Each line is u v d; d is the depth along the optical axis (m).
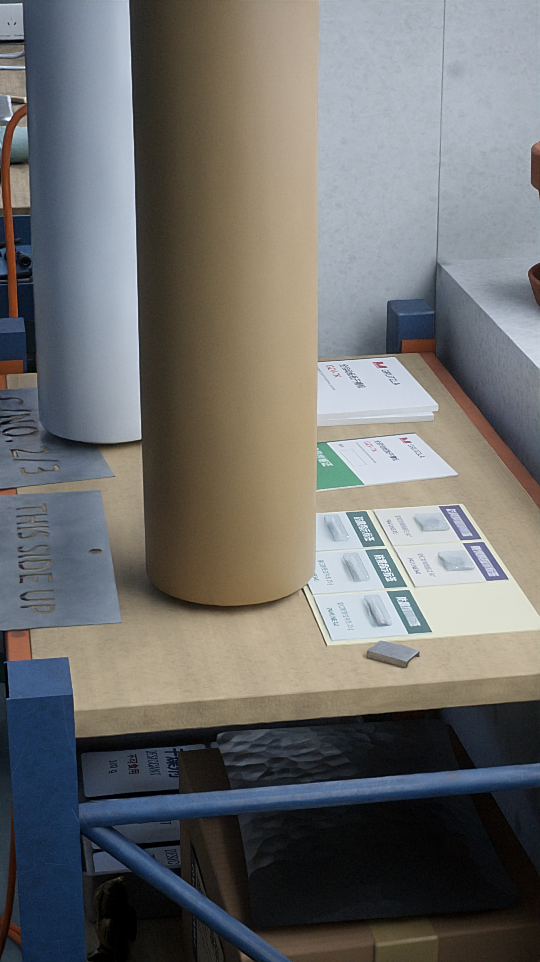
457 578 1.354
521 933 1.334
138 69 1.193
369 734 1.547
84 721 1.181
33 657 1.243
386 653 1.236
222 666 1.230
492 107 1.873
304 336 1.253
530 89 1.873
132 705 1.182
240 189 1.188
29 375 1.801
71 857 1.152
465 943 1.327
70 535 1.433
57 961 1.178
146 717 1.187
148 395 1.272
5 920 2.311
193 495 1.270
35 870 1.151
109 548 1.410
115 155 1.510
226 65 1.158
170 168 1.193
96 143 1.504
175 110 1.177
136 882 1.654
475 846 1.388
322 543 1.414
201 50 1.156
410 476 1.543
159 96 1.181
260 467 1.262
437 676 1.216
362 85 1.844
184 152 1.184
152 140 1.197
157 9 1.161
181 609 1.312
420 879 1.347
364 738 1.538
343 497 1.506
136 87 1.201
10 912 2.312
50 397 1.606
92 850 1.780
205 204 1.192
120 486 1.530
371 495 1.510
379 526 1.447
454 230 1.915
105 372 1.576
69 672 1.137
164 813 1.171
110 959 1.614
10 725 1.112
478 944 1.330
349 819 1.410
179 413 1.252
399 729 1.557
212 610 1.310
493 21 1.841
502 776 1.203
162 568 1.310
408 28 1.831
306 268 1.238
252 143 1.179
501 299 1.791
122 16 1.472
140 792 1.878
